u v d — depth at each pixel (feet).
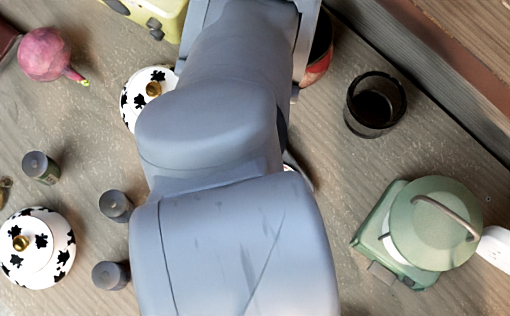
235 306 0.732
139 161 2.764
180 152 0.897
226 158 0.904
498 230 2.383
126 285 2.644
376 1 2.559
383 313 2.616
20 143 2.785
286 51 1.276
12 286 2.646
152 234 0.755
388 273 2.556
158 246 0.744
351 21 2.906
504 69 2.232
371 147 2.772
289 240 0.734
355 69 2.851
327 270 0.735
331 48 2.647
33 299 2.634
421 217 2.117
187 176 0.916
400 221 2.144
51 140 2.787
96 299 2.635
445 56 2.473
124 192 2.735
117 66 2.861
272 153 0.966
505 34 2.067
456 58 2.419
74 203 2.725
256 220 0.752
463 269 2.653
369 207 2.715
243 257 0.734
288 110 1.157
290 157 2.691
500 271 2.649
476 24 2.156
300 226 0.742
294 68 1.384
